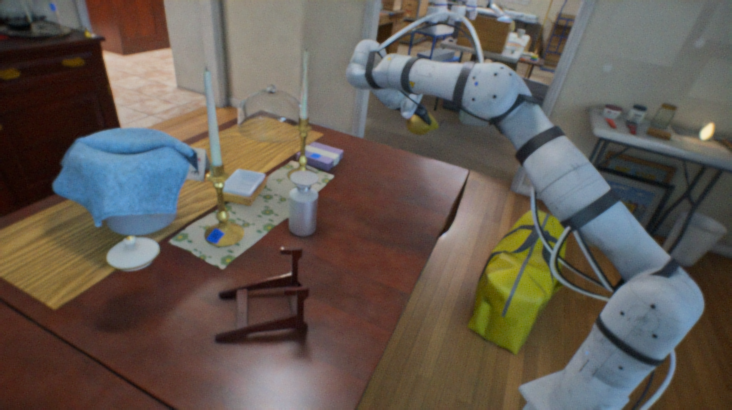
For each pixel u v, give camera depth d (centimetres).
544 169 60.6
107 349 65.3
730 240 245.5
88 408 57.1
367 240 98.9
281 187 115.1
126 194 77.9
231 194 102.5
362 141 150.5
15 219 89.6
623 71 227.4
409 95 96.4
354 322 76.5
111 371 63.3
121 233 89.8
